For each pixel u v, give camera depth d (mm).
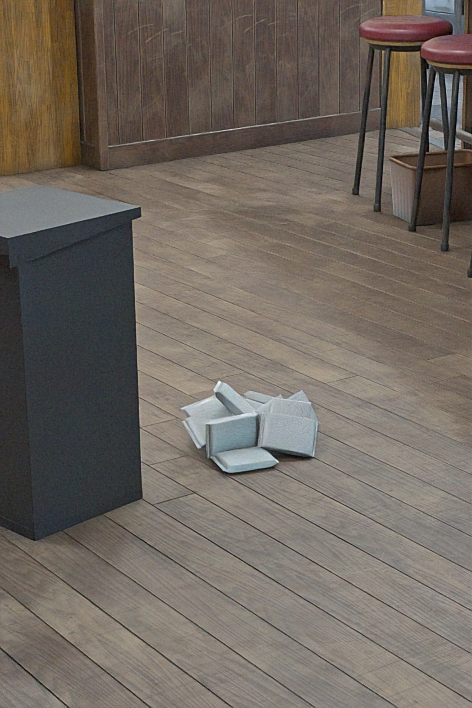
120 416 3131
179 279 4736
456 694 2486
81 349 3023
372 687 2510
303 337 4193
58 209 3028
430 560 2933
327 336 4197
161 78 6252
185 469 3359
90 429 3082
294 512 3144
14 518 3067
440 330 4230
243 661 2594
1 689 2523
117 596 2817
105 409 3099
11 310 2919
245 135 6530
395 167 5357
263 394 3618
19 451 3004
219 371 3947
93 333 3036
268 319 4347
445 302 4471
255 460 3345
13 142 6134
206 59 6345
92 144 6232
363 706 2458
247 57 6450
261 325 4297
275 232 5249
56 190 3183
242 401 3499
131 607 2777
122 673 2564
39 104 6156
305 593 2817
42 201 3093
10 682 2543
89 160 6259
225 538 3036
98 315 3036
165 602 2794
